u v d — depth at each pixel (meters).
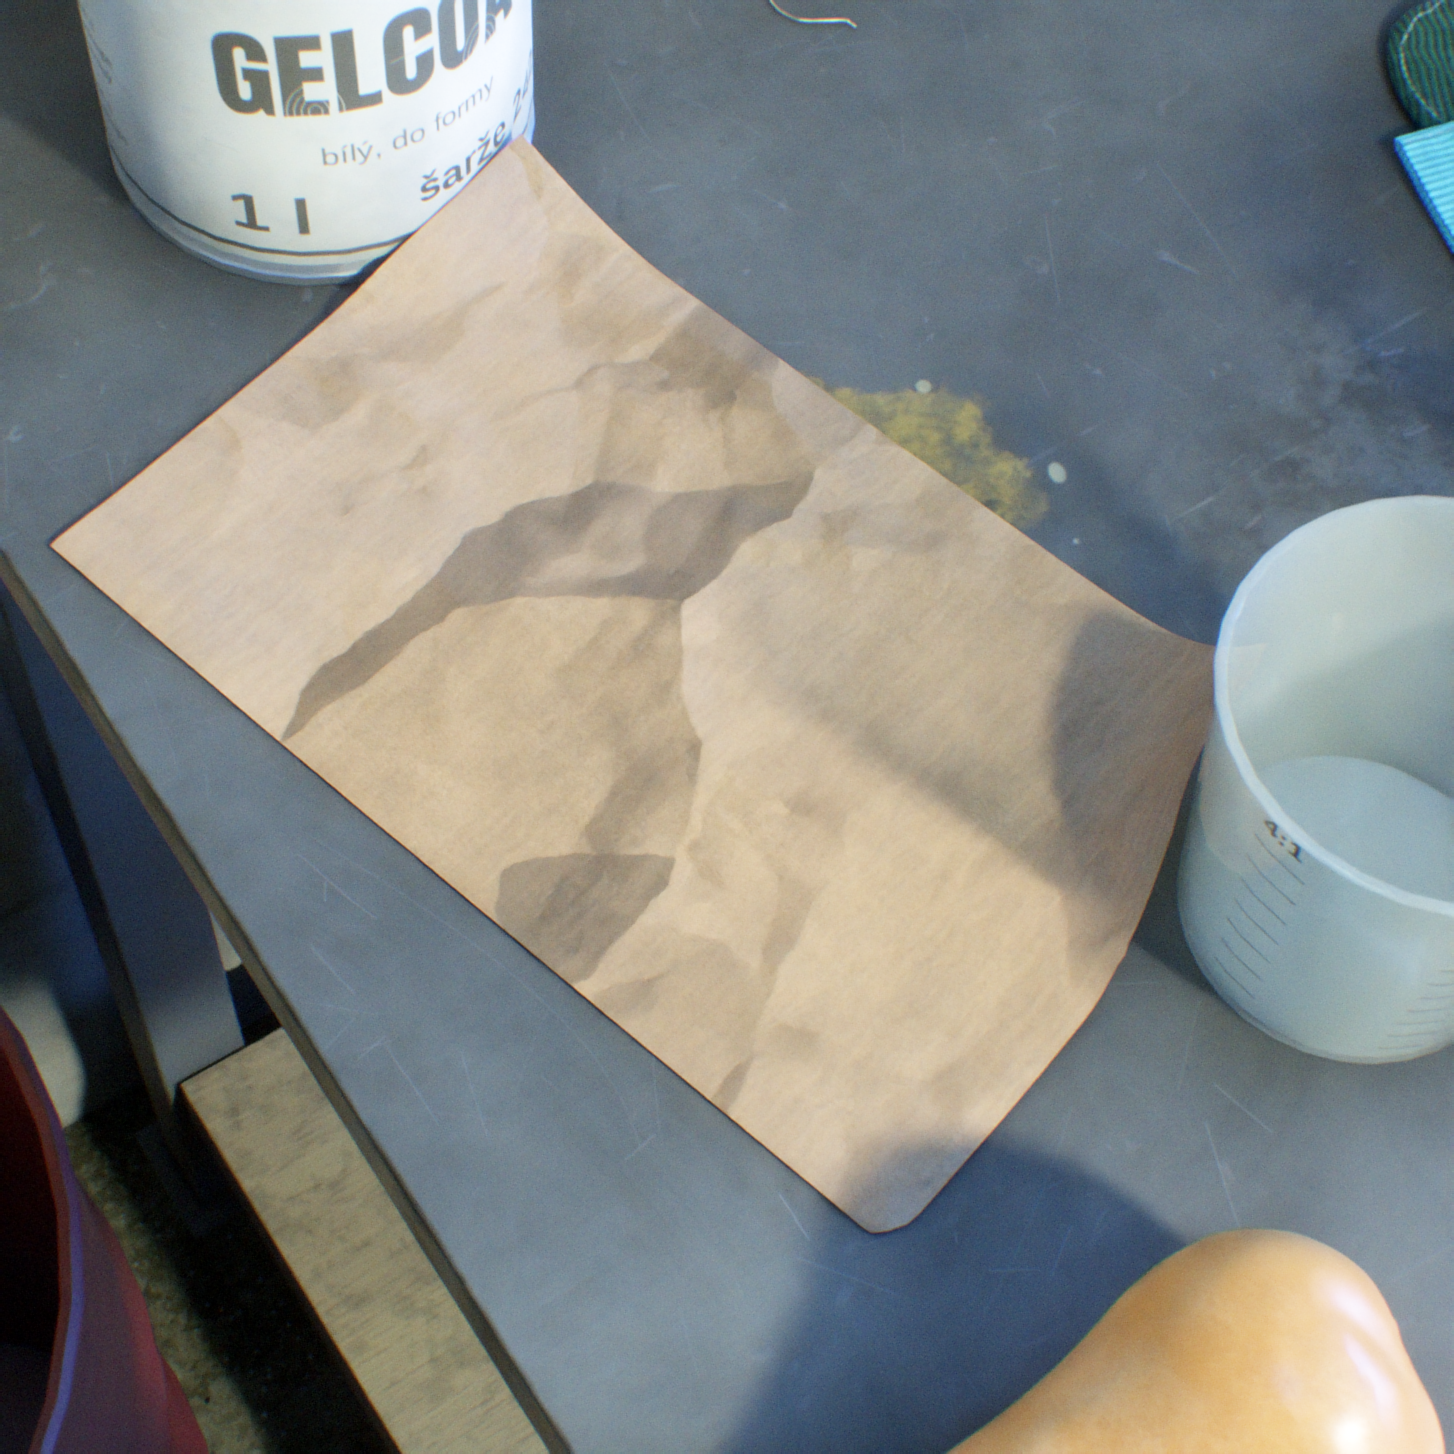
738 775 0.626
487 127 0.679
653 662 0.640
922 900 0.613
